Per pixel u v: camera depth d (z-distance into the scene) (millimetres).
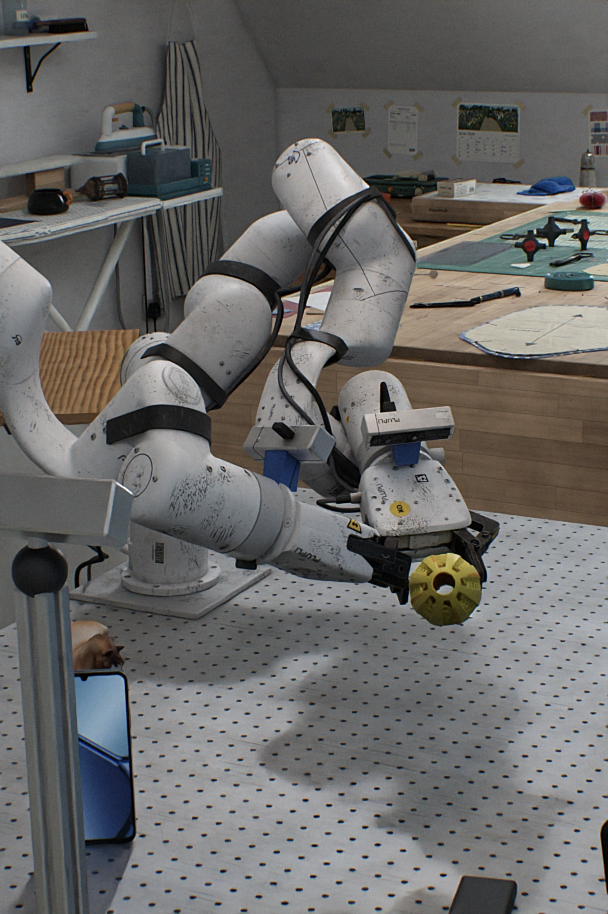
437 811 1728
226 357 2163
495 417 3289
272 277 2230
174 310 6392
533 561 2399
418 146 6582
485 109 6417
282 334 3498
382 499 1850
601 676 2027
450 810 1730
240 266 2208
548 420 3238
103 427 1573
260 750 1868
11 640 2181
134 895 1594
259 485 1573
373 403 1945
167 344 2154
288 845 1673
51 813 938
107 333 4211
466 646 2122
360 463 1917
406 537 1836
